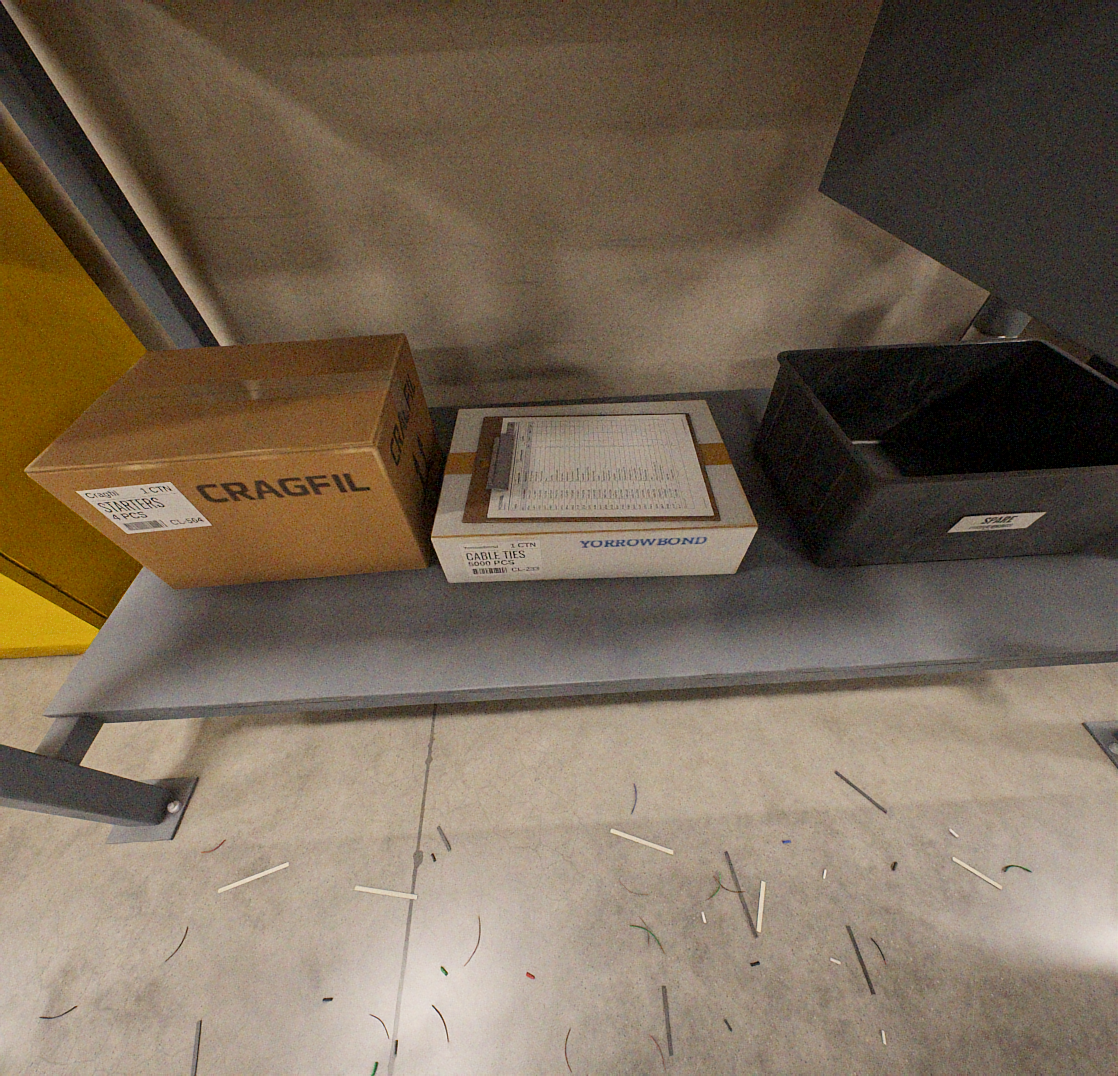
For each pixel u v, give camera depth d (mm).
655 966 505
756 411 845
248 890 563
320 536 559
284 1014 491
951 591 576
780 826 587
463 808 613
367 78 583
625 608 577
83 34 543
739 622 558
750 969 501
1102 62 256
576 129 632
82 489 472
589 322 844
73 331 672
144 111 597
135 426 492
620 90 603
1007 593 572
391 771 646
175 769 658
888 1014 475
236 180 657
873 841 573
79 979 515
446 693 521
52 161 551
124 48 553
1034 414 654
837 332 883
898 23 393
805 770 629
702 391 972
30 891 570
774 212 721
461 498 574
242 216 691
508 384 937
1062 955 500
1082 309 273
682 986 494
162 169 643
